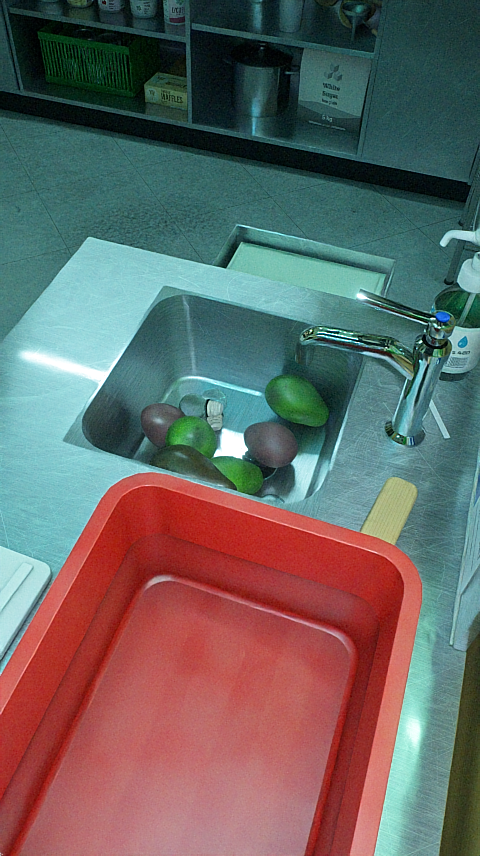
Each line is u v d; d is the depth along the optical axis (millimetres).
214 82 2852
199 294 963
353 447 796
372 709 487
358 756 480
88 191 2652
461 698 713
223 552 609
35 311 932
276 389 951
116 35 2965
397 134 2486
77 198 2620
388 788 569
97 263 1002
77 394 838
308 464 954
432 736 596
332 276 1043
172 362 1024
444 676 629
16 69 2824
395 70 2332
